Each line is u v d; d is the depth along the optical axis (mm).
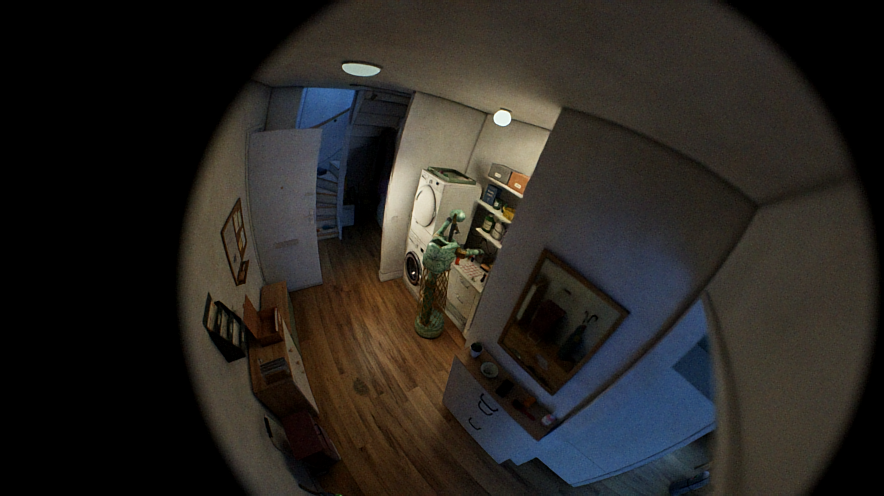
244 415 448
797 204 273
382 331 2495
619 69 355
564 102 867
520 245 1346
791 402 114
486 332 1736
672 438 1096
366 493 1073
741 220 639
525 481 1762
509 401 1479
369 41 379
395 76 1050
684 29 126
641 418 1218
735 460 133
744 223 634
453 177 2480
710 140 438
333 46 345
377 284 3036
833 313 103
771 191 397
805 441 66
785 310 214
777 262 303
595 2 150
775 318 234
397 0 163
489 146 2672
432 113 2050
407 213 2781
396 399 1947
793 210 289
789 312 201
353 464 1219
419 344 2615
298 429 819
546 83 677
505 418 1457
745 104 195
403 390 2063
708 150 511
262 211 1296
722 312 481
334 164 2986
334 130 2746
